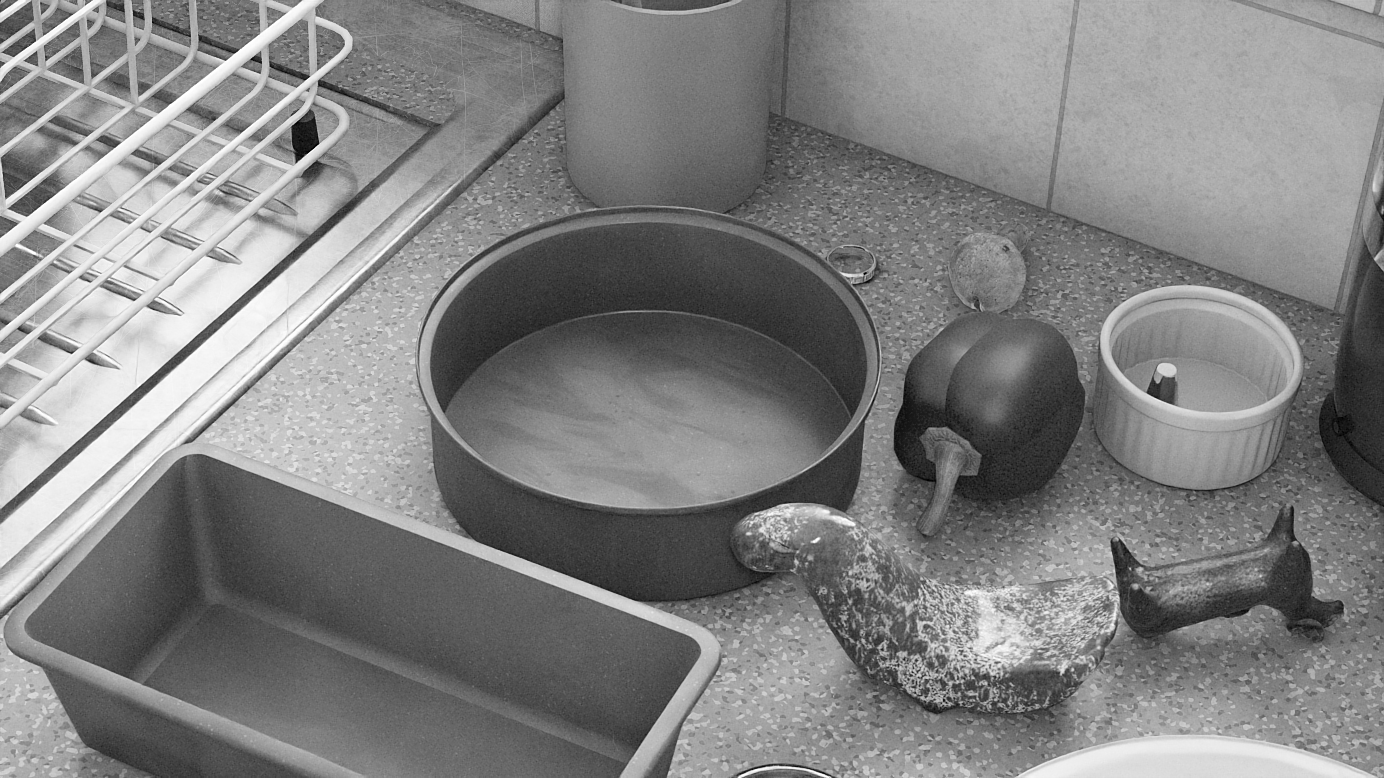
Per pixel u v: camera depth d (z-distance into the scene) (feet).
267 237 4.249
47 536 3.698
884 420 3.935
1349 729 3.501
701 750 3.450
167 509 3.506
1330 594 3.686
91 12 4.562
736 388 3.972
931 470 3.778
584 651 3.380
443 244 4.224
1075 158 4.230
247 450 3.857
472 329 3.933
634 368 4.001
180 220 4.277
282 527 3.514
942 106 4.308
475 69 4.574
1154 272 4.211
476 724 3.466
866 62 4.336
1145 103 4.098
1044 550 3.739
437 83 4.554
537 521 3.589
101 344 4.045
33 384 3.974
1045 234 4.277
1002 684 3.437
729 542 3.594
